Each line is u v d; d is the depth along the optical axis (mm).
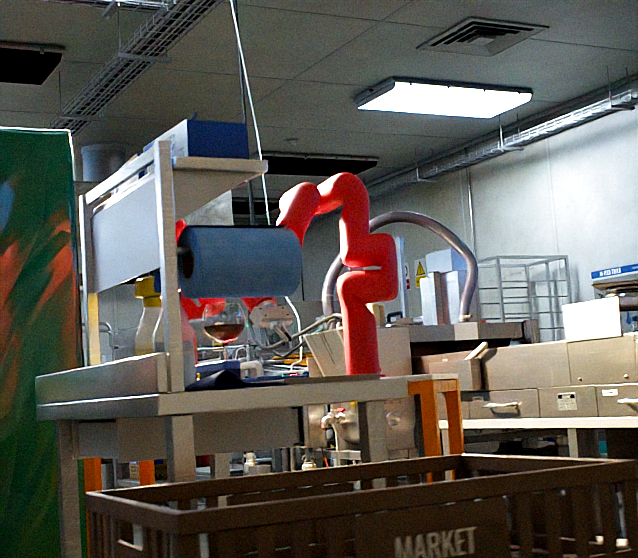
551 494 1290
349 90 7722
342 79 7438
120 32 6201
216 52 6675
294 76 7291
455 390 3117
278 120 8426
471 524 1235
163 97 7575
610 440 4215
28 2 5652
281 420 2407
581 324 3272
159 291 2056
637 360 3074
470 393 3792
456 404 3133
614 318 3147
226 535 1108
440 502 1219
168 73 7033
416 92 7581
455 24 6462
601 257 8183
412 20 6339
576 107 8408
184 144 1949
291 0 5883
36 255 3503
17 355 3440
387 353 4041
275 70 7127
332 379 2023
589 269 8302
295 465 4609
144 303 2140
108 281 2219
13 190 3493
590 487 1420
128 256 2099
